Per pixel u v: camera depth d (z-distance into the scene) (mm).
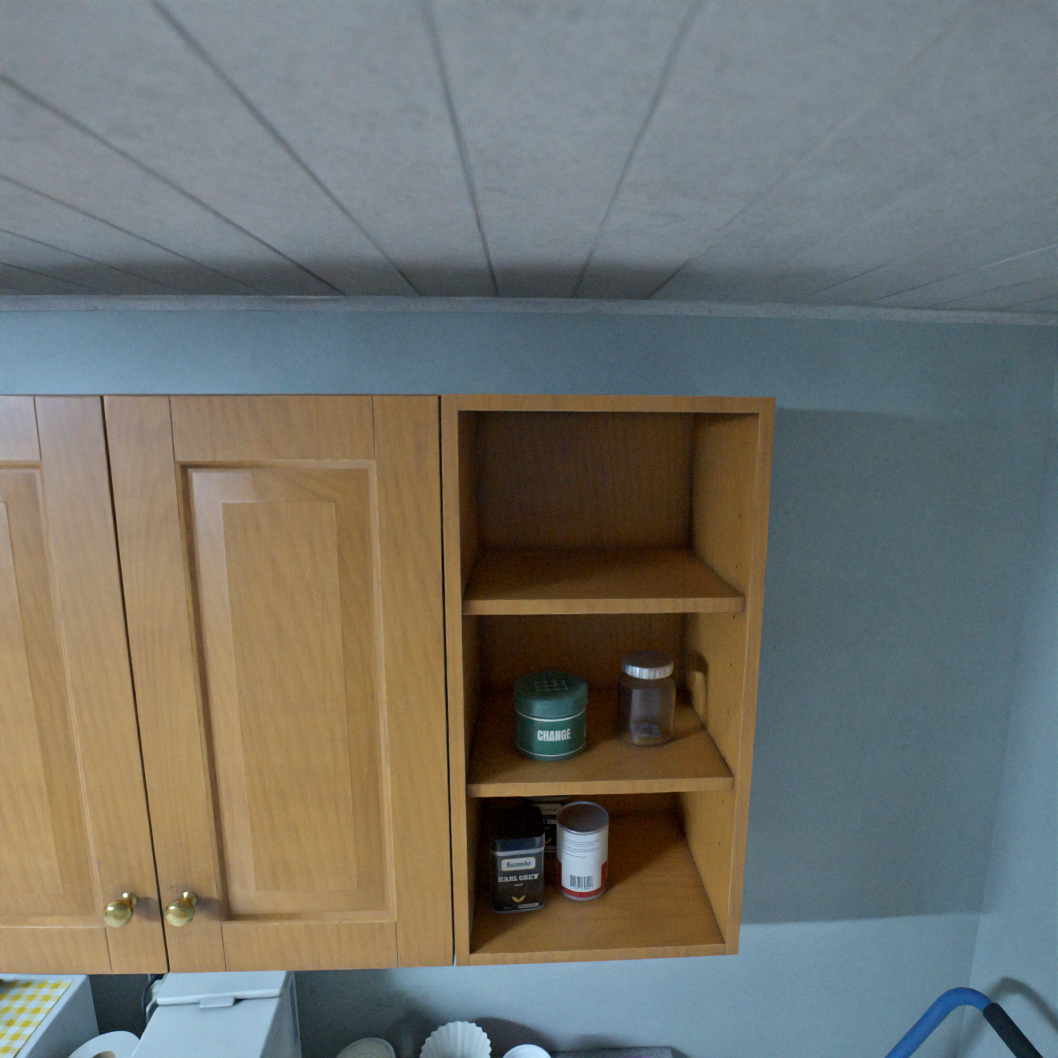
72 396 686
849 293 912
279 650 746
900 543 1102
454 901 813
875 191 487
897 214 543
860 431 1065
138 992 1172
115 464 700
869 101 347
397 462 716
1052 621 1074
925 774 1181
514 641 1061
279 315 987
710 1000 1240
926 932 1241
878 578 1111
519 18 275
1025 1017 1117
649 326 1019
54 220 569
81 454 696
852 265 736
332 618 743
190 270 783
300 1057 1089
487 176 467
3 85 325
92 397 687
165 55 303
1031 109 348
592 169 452
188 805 772
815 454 1068
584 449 1014
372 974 1190
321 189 496
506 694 1055
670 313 1013
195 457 704
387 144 411
